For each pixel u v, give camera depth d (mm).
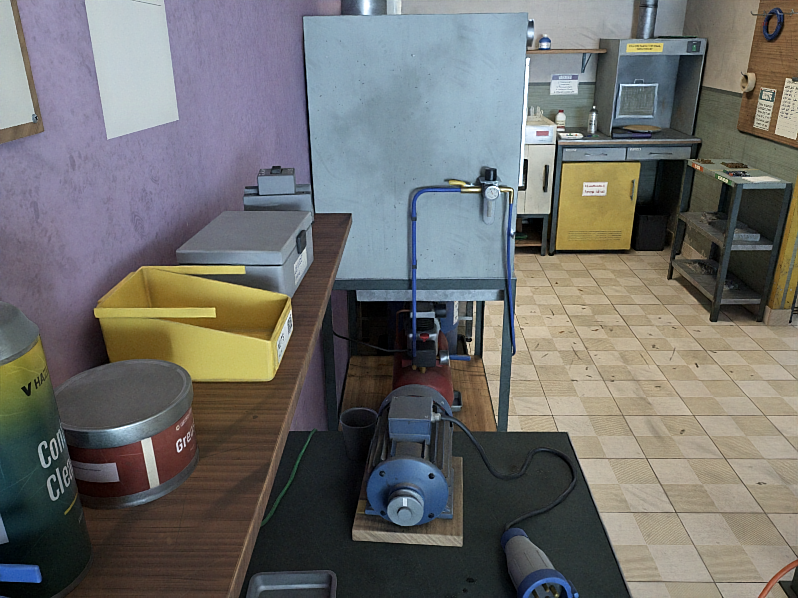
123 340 564
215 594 362
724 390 2989
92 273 611
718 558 2049
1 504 323
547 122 4475
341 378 2758
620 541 2123
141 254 722
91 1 609
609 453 2561
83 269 594
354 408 1268
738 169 3701
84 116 597
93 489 423
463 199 1921
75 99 581
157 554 390
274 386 573
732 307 3865
